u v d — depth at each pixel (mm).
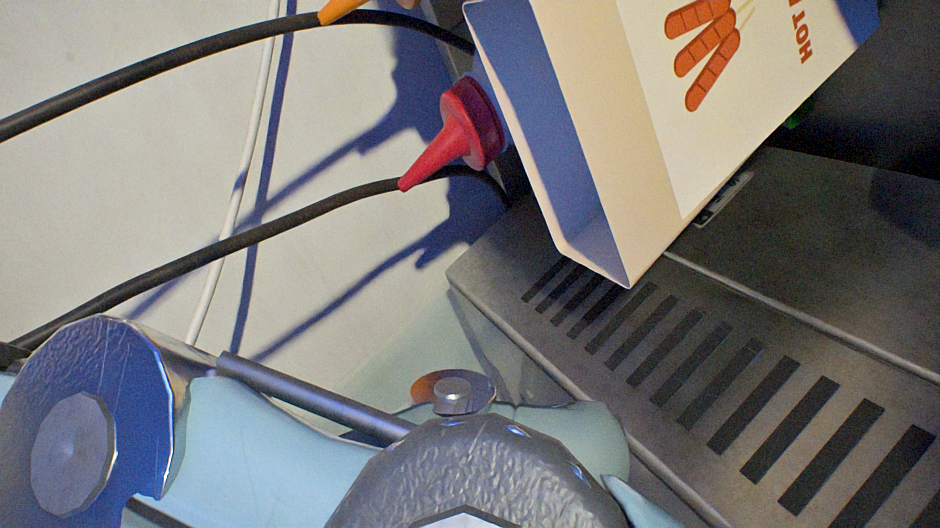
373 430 52
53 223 367
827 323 243
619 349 292
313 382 457
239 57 389
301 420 53
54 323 235
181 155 387
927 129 273
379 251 456
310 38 404
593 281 336
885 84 280
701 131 234
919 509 184
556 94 268
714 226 316
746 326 263
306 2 398
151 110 375
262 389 56
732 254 296
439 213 469
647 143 226
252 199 411
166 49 371
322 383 460
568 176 279
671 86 225
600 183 220
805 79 249
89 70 358
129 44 363
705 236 314
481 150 320
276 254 425
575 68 208
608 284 329
